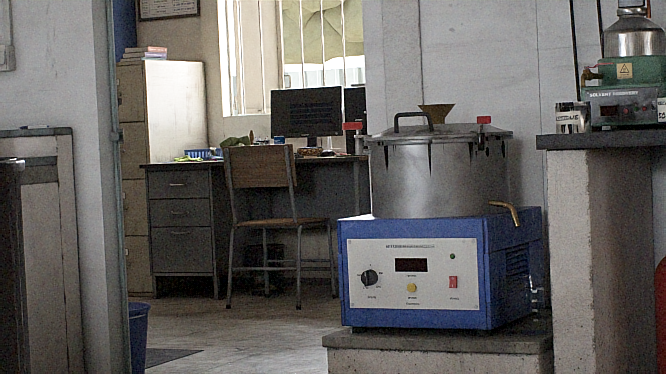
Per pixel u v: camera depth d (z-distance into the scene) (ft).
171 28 27.874
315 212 26.265
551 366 11.440
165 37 27.951
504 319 11.709
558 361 11.106
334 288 24.415
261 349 19.055
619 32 11.820
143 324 16.659
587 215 10.935
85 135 15.523
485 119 11.558
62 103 15.645
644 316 12.298
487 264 11.424
